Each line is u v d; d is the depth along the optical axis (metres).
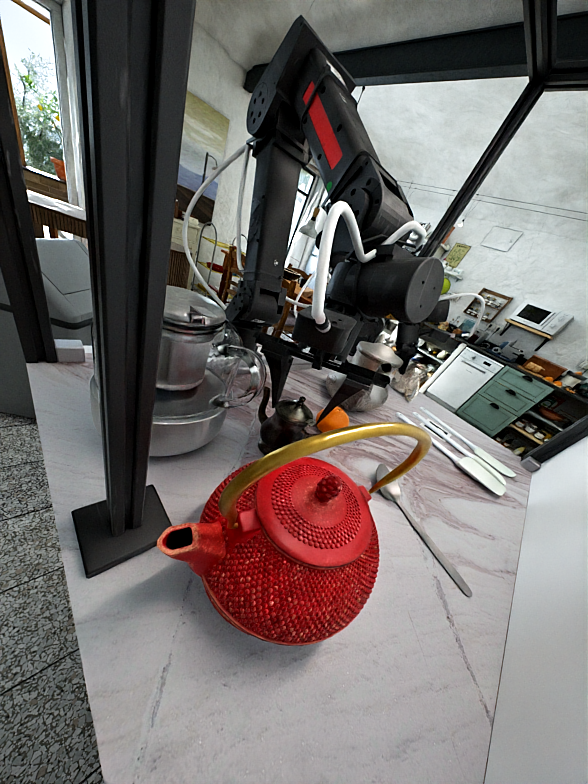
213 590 0.160
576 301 2.679
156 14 0.056
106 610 0.173
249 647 0.184
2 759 0.521
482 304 0.562
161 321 0.103
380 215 0.228
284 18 1.907
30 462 1.004
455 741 0.181
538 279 2.862
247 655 0.180
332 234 0.150
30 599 0.711
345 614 0.161
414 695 0.194
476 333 2.998
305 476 0.201
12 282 0.270
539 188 2.576
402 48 1.563
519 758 0.167
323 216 4.088
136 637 0.168
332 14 1.713
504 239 3.015
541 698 0.187
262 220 0.362
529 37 0.450
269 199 0.352
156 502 0.233
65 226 1.648
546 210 2.691
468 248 3.279
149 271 0.088
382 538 0.302
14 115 3.903
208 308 0.223
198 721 0.150
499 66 1.279
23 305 0.288
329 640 0.203
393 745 0.169
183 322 0.206
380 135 3.164
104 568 0.185
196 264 3.226
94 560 0.184
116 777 0.127
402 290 0.213
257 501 0.173
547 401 2.780
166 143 0.070
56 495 0.219
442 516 0.370
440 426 0.642
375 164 0.232
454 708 0.196
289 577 0.152
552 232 2.735
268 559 0.155
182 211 2.703
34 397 0.291
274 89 0.292
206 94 2.453
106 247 0.077
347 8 1.613
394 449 0.475
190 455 0.302
